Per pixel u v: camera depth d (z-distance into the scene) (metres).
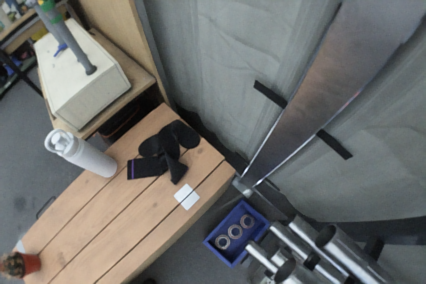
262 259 0.508
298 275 0.187
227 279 0.776
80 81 0.418
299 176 0.510
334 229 0.241
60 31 0.285
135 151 0.604
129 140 0.623
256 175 0.726
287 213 0.844
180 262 0.813
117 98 0.548
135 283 0.746
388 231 0.222
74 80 0.421
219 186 0.556
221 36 0.347
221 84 0.486
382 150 0.240
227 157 0.925
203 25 0.373
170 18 0.454
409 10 0.085
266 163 0.571
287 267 0.231
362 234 0.284
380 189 0.280
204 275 0.785
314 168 0.425
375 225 0.265
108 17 0.504
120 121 0.753
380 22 0.116
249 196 0.966
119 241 0.471
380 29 0.121
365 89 0.194
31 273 0.346
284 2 0.210
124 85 0.524
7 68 1.297
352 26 0.143
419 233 0.154
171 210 0.522
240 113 0.530
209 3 0.306
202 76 0.548
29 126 1.170
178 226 0.501
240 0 0.246
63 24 0.280
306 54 0.235
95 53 0.472
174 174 0.541
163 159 0.566
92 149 0.441
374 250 0.231
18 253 0.337
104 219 0.498
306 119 0.305
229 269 0.800
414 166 0.191
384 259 0.402
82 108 0.447
